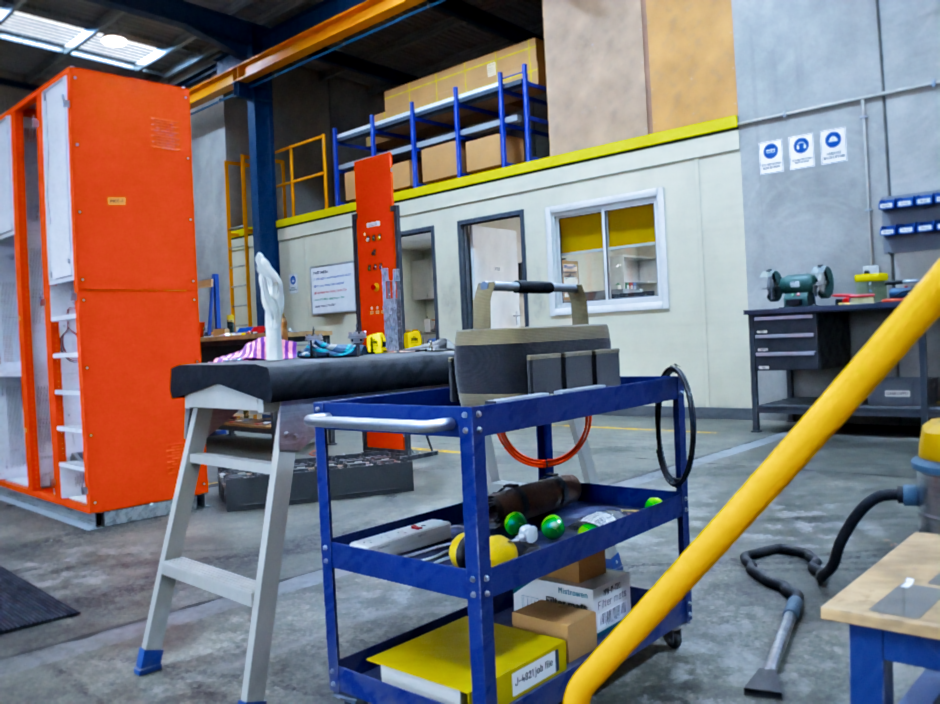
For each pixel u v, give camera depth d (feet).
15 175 13.720
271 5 35.636
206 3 35.141
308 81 43.500
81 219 12.053
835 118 20.176
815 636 6.668
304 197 43.154
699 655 6.434
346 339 33.860
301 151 43.076
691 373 23.233
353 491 13.788
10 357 15.319
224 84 36.837
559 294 26.479
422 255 48.918
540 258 26.771
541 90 28.572
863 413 17.812
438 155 30.552
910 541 4.924
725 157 22.239
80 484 13.082
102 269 12.272
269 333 6.261
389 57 42.220
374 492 13.924
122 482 12.411
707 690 5.794
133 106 12.677
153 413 12.813
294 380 5.920
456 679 5.138
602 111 24.949
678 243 23.338
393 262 17.898
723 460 15.725
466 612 6.683
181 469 6.775
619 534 5.827
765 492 1.797
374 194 18.239
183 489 6.749
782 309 18.859
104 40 35.213
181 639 7.319
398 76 42.896
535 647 5.610
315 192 43.685
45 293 12.920
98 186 12.251
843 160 20.088
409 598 8.262
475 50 40.789
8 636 7.506
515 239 31.449
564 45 25.802
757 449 16.864
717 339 22.644
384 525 6.028
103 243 12.292
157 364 12.884
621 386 5.898
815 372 20.817
